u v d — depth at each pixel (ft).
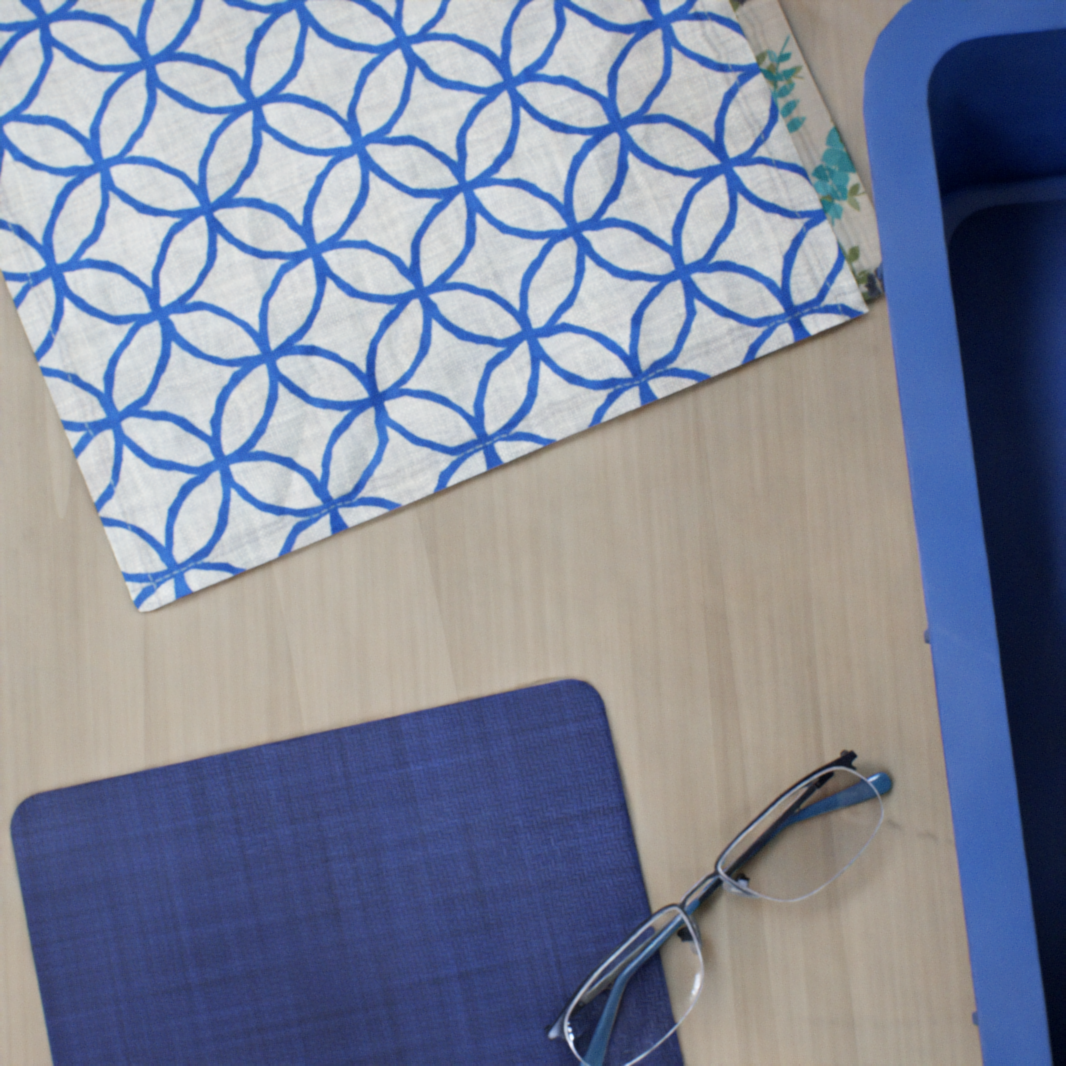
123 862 2.897
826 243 2.983
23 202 3.010
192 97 3.026
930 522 2.548
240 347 2.979
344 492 2.951
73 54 3.036
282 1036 2.865
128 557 2.948
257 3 3.041
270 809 2.903
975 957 2.483
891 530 2.946
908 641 2.926
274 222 3.001
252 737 2.922
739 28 3.023
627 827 2.893
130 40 3.038
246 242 2.998
